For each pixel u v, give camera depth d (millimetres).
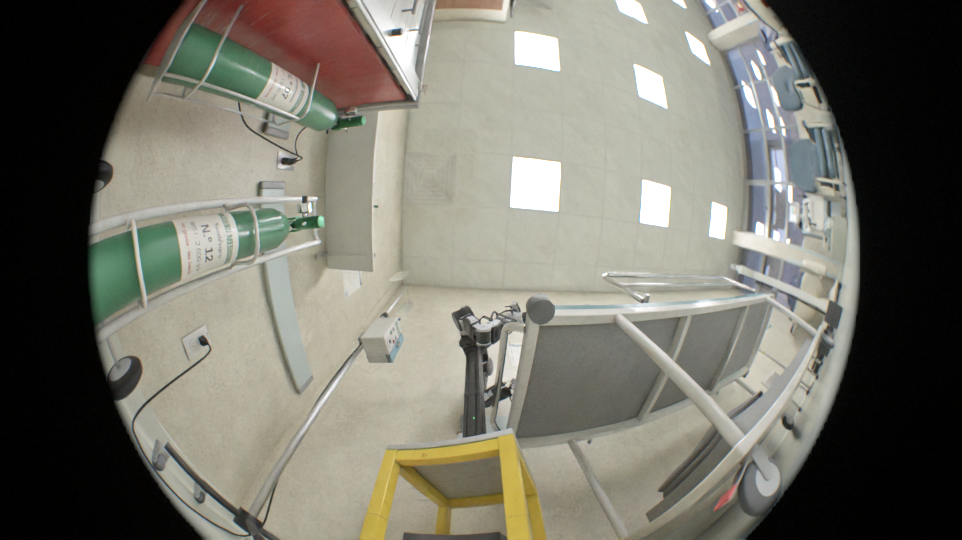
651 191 2554
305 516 317
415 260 2759
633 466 594
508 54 2205
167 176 201
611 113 2353
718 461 165
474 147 2483
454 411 1023
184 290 225
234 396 434
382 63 468
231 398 417
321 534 274
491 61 2233
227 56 132
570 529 392
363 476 588
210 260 249
